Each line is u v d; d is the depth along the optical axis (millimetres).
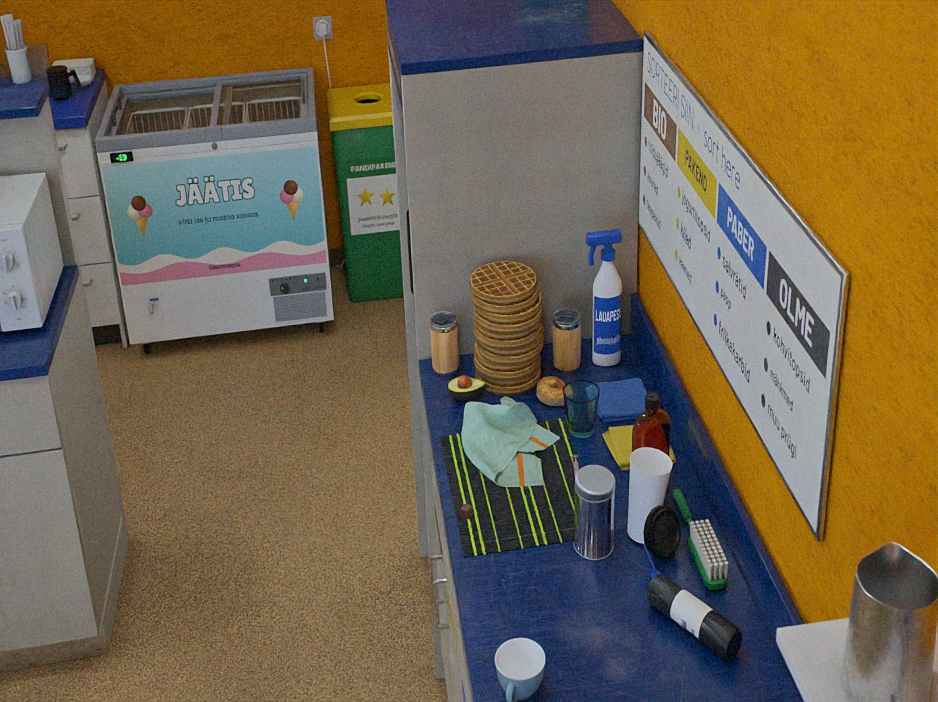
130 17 5204
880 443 1776
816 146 1918
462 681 2705
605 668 2206
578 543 2455
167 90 5286
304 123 4830
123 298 5012
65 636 3608
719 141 2352
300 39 5346
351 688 3555
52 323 3414
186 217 4913
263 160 4865
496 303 2883
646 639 2261
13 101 3424
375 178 5247
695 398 2712
